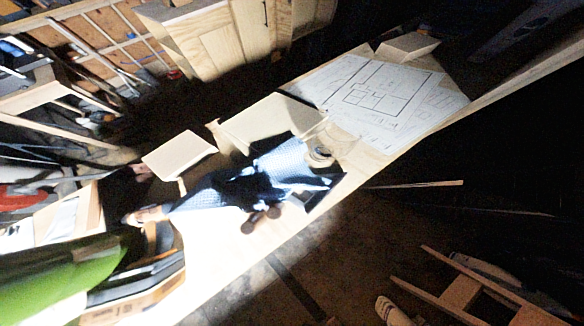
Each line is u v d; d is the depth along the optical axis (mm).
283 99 391
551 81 1457
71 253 183
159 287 202
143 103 2006
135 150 1612
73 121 1982
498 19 517
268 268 982
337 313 847
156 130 1727
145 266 210
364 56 499
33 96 981
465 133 1292
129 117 1482
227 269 253
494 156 1172
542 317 459
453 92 384
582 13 484
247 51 1188
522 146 1185
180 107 1881
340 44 1873
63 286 166
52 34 1480
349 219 1069
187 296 242
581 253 703
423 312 813
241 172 298
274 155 286
